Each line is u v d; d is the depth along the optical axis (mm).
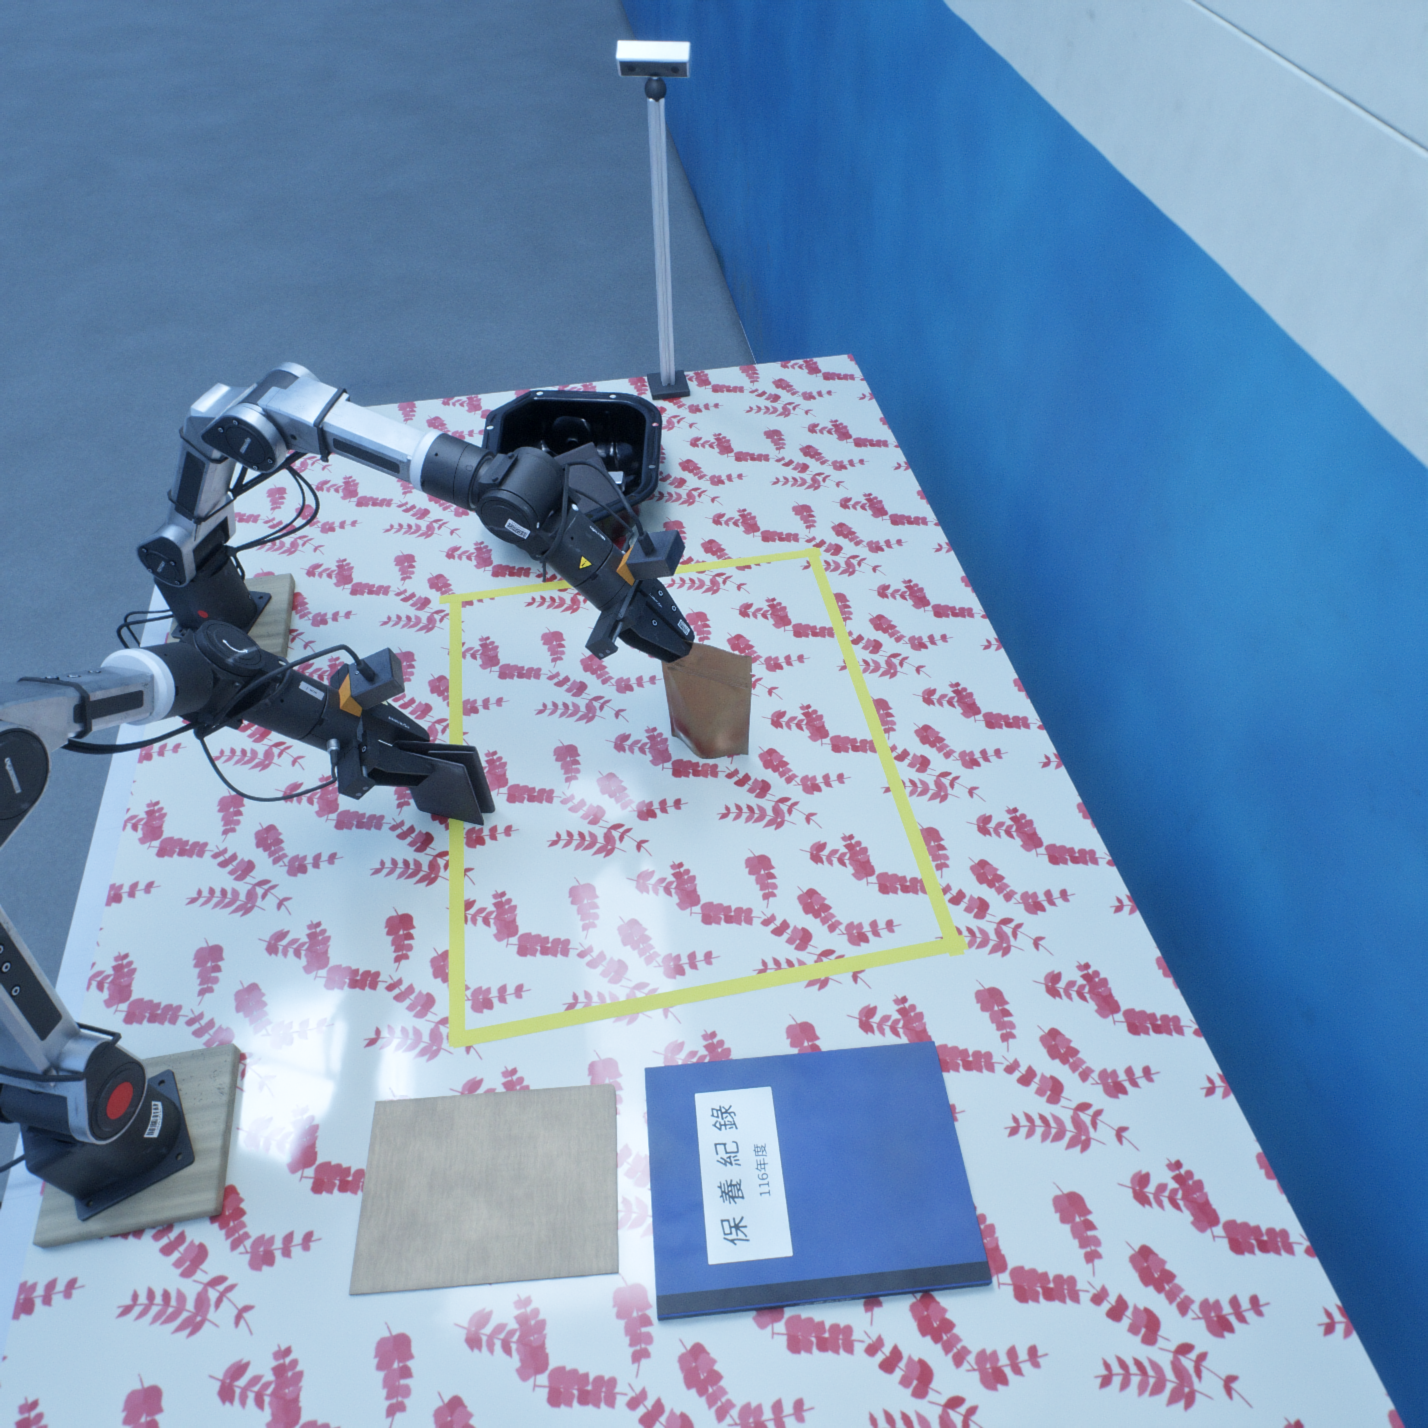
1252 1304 760
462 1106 854
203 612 1165
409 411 1525
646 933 962
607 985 928
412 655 1199
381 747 926
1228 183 848
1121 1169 822
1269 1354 739
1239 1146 833
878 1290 755
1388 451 721
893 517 1357
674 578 1282
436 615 1242
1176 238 928
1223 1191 811
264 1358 742
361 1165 828
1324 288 759
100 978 936
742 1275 762
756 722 1129
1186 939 1074
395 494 1396
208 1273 778
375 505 1381
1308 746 845
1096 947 949
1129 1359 738
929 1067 863
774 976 932
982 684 1163
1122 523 1087
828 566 1295
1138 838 1145
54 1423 718
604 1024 904
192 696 768
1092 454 1130
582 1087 864
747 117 2634
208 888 997
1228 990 1010
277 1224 800
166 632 1231
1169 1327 751
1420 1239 795
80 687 665
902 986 926
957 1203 794
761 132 2501
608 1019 907
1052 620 1284
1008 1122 847
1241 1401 721
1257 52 794
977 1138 839
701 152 3407
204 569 1122
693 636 999
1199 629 975
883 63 1606
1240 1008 994
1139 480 1043
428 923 970
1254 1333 748
